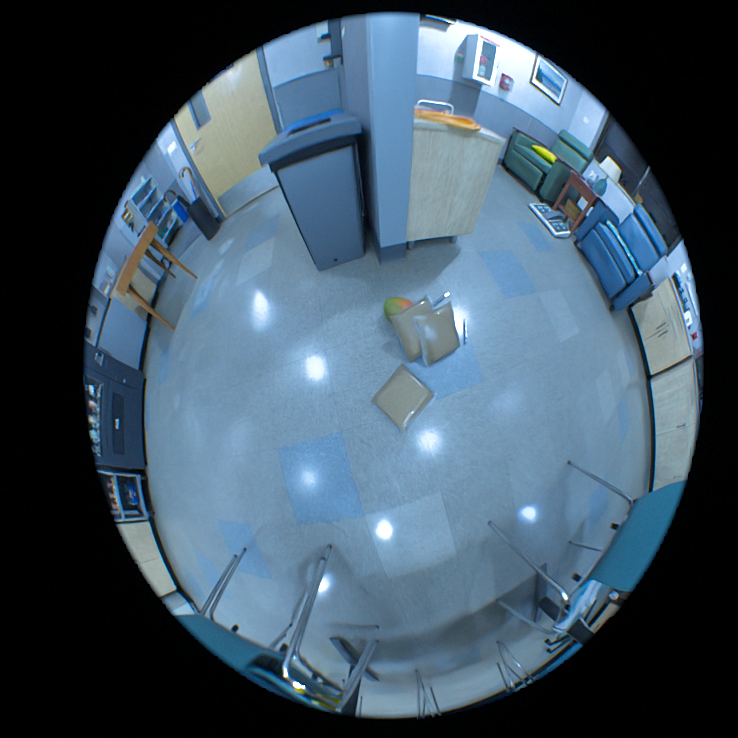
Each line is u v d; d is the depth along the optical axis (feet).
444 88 1.952
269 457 2.023
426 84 1.867
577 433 2.070
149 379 2.195
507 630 0.986
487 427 2.161
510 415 2.195
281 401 2.226
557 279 2.913
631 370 2.376
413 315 2.154
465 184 1.756
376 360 2.380
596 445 1.969
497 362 2.386
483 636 1.040
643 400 2.092
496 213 3.390
